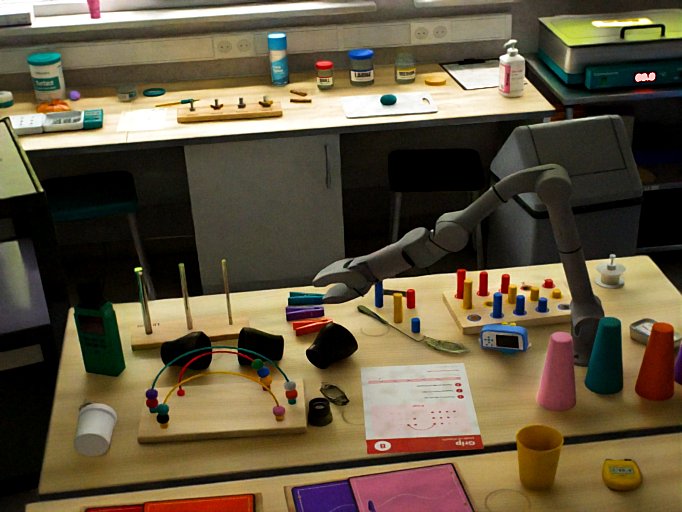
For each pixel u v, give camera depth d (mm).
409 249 2196
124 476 2016
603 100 3632
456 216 2175
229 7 3900
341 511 1792
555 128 3275
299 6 3880
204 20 3823
